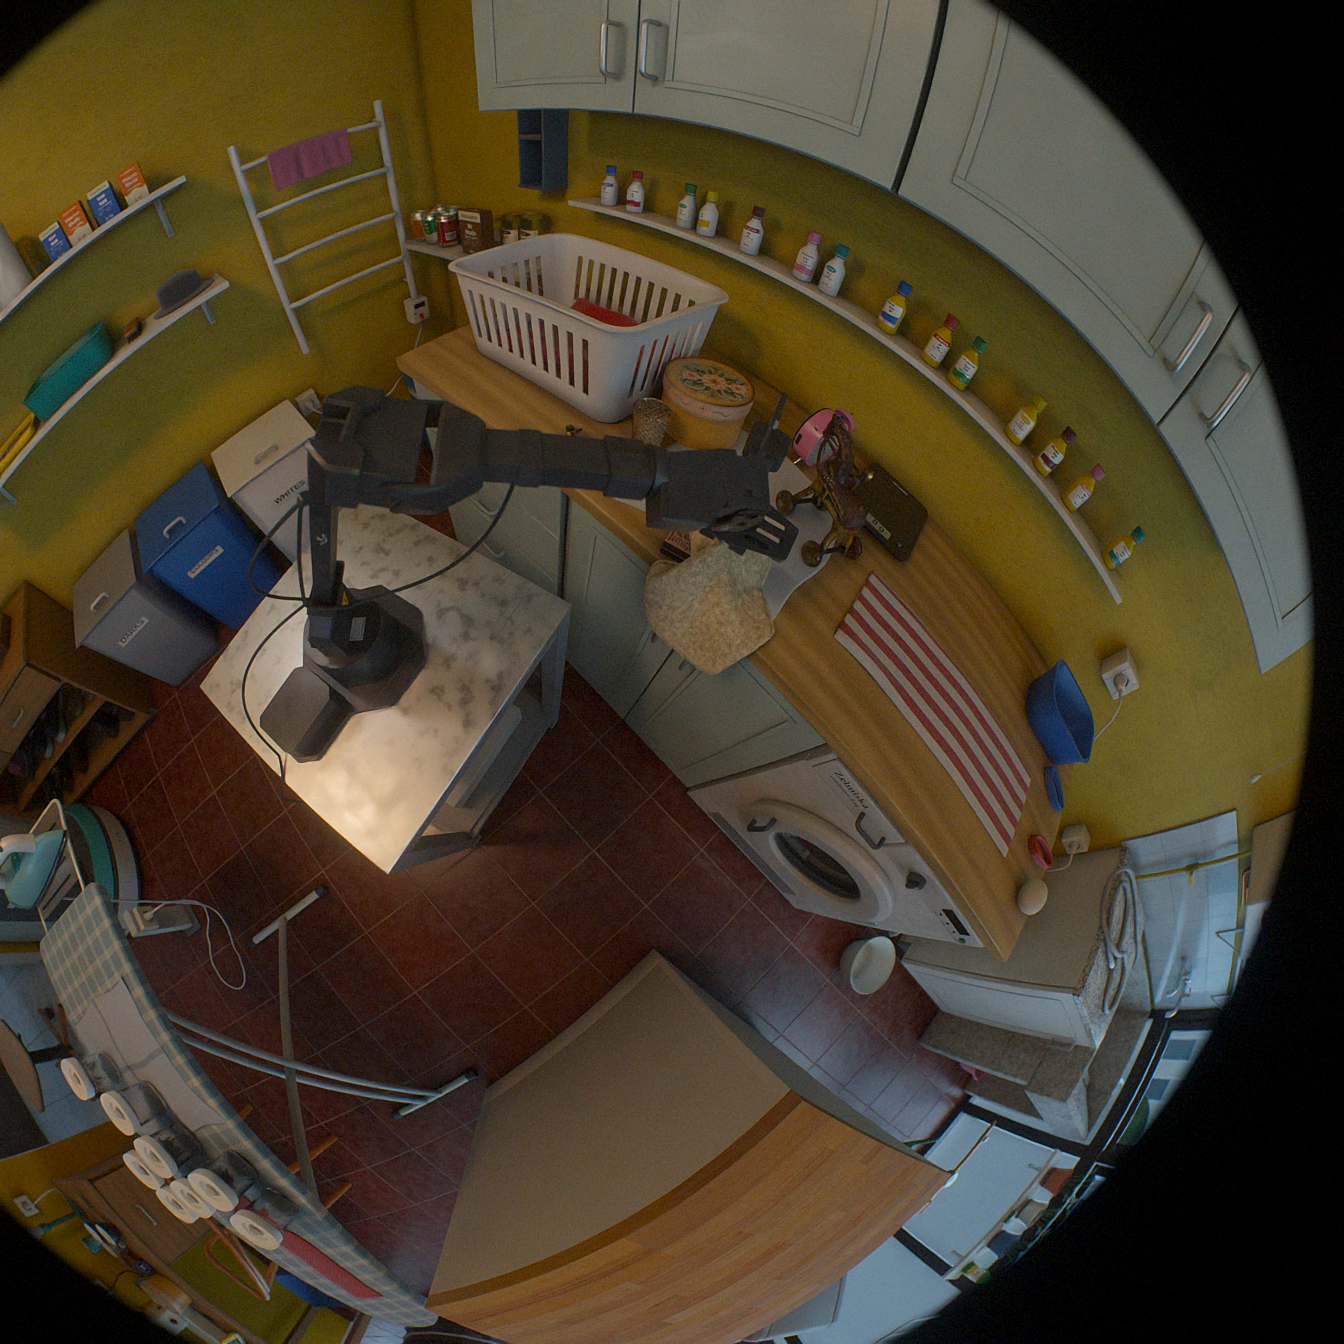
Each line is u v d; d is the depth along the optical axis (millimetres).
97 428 848
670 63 218
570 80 312
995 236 146
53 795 1136
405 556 716
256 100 400
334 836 1297
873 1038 900
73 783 1223
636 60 237
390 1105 901
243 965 1084
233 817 1305
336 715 600
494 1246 255
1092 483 288
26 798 956
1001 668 550
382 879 1247
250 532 1505
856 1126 277
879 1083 793
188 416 1111
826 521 668
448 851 859
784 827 816
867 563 635
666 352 657
